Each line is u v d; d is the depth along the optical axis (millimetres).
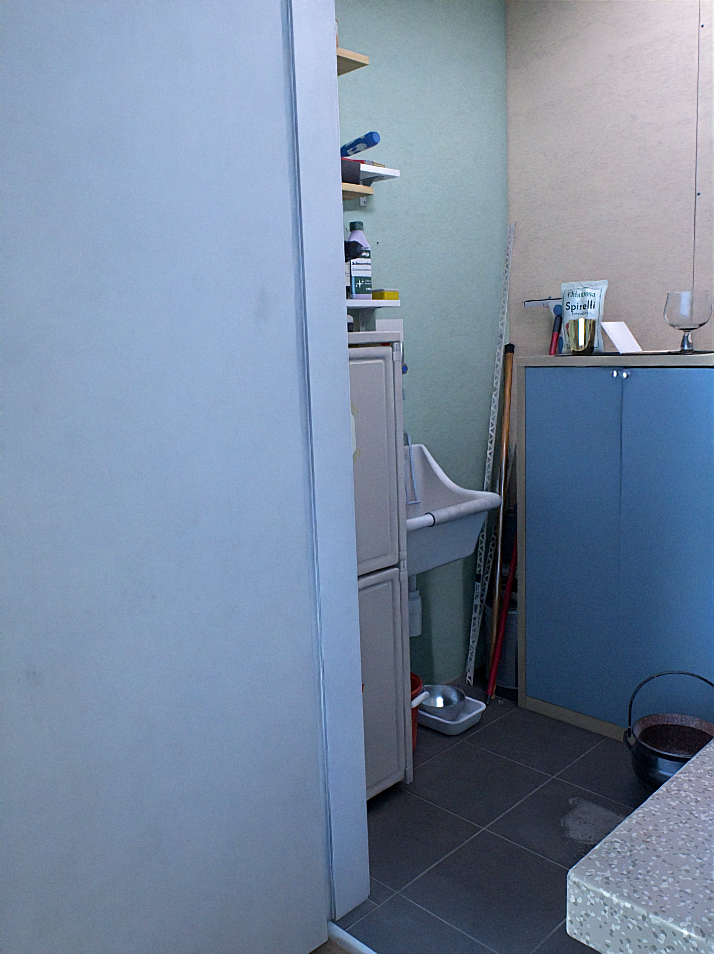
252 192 1314
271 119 1326
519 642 2580
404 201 2441
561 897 1720
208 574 1327
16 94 1044
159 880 1318
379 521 1957
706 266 2360
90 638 1192
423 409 2594
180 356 1252
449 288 2628
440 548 2261
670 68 2347
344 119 2241
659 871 422
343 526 1581
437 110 2507
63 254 1109
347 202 2278
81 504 1163
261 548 1399
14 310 1071
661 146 2400
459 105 2579
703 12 2258
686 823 463
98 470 1176
